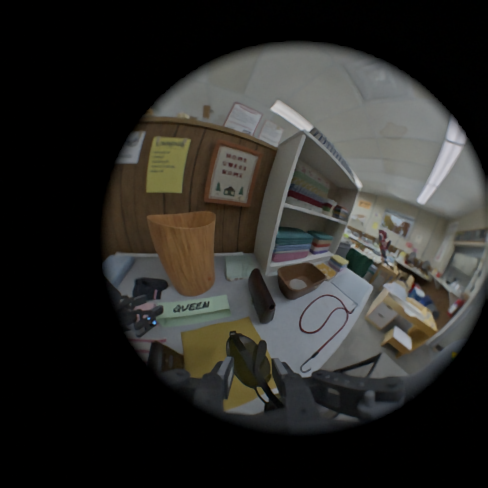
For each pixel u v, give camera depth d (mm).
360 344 705
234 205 513
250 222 622
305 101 685
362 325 967
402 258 2333
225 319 248
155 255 251
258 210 620
